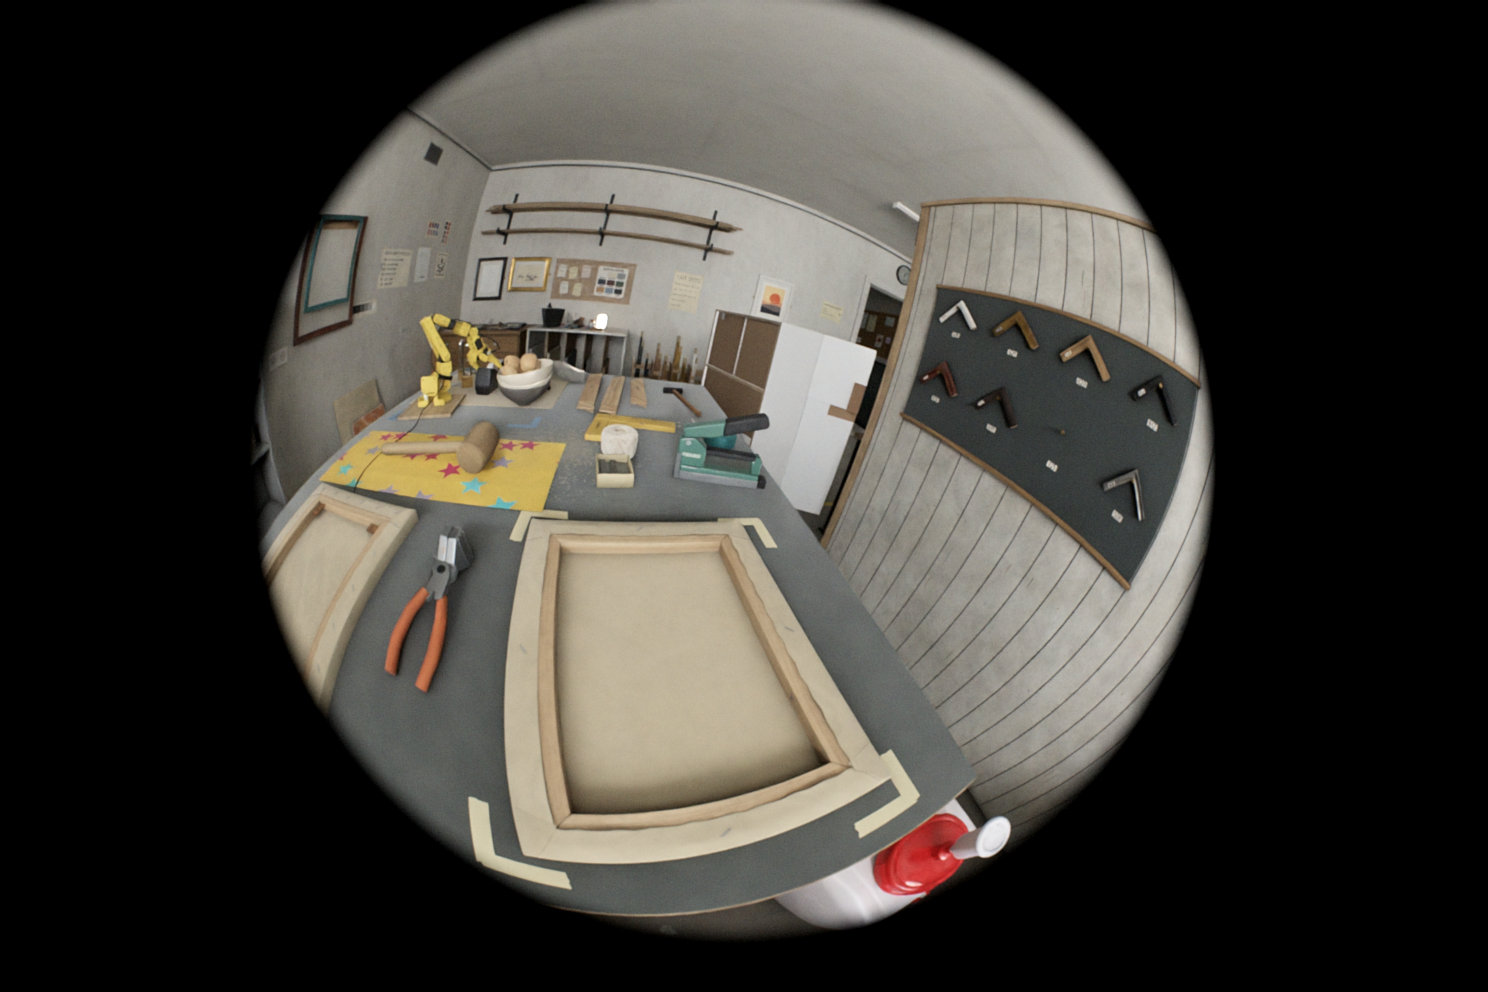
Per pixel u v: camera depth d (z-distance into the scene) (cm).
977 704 72.5
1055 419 65.3
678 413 93.9
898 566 130.4
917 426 127.4
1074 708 33.3
